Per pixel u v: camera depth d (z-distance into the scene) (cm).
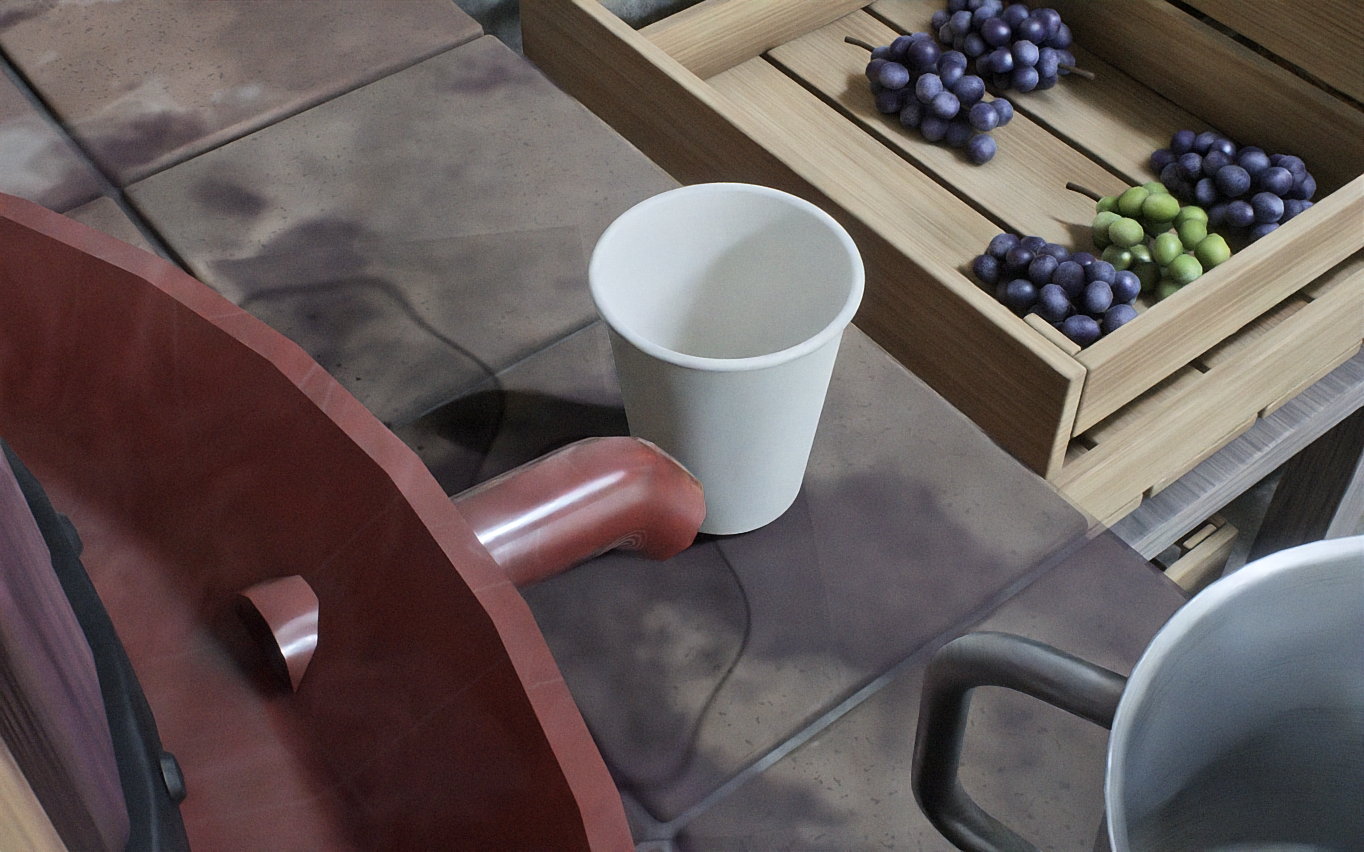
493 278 61.2
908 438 55.6
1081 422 72.0
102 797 18.1
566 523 30.2
